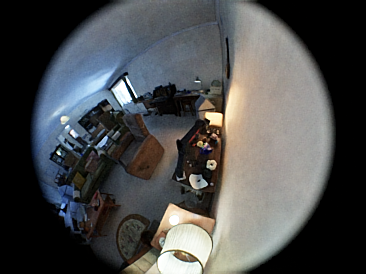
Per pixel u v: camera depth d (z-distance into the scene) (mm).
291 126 75
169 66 1711
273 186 94
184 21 550
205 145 782
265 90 163
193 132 495
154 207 870
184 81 1970
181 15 389
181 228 223
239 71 393
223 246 108
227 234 150
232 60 506
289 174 61
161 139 1951
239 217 161
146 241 383
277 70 81
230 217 219
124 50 929
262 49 97
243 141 378
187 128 2018
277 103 116
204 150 759
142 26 456
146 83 2390
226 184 503
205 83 1810
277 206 54
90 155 1174
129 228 569
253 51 151
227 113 1049
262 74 155
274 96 124
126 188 1146
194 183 616
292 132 72
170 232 216
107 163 1357
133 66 1890
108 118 1860
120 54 998
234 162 469
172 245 117
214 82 1503
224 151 958
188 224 251
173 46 1223
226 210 300
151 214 786
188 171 722
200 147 892
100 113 3090
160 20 436
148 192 1066
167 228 339
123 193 1067
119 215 727
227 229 176
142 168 994
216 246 140
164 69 1819
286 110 87
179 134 1927
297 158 52
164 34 899
